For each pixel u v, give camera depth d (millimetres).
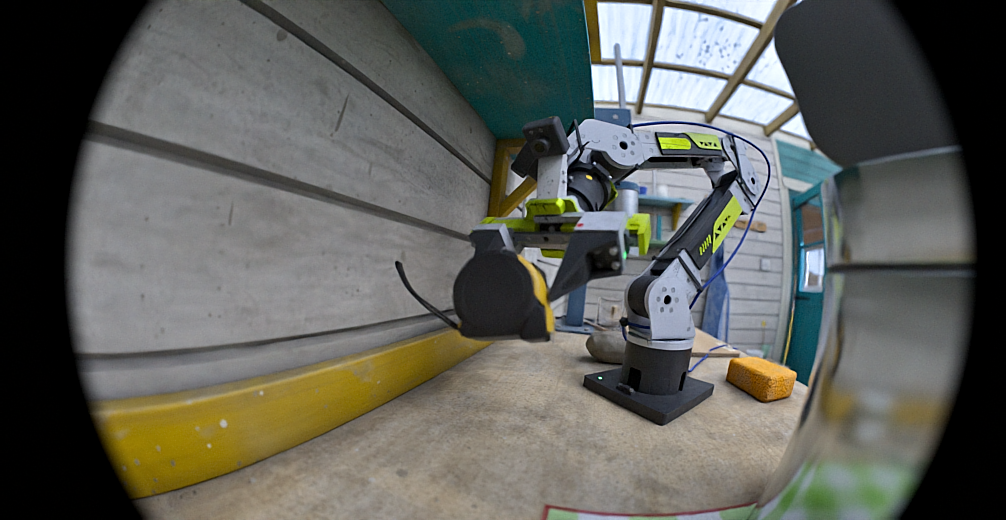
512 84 336
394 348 258
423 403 258
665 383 280
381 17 179
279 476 90
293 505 74
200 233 81
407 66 242
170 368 51
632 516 112
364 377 211
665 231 1871
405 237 295
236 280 111
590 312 1996
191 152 64
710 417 232
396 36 209
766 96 1244
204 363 79
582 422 250
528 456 189
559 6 187
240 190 107
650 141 302
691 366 427
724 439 182
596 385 330
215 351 92
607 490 143
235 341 107
